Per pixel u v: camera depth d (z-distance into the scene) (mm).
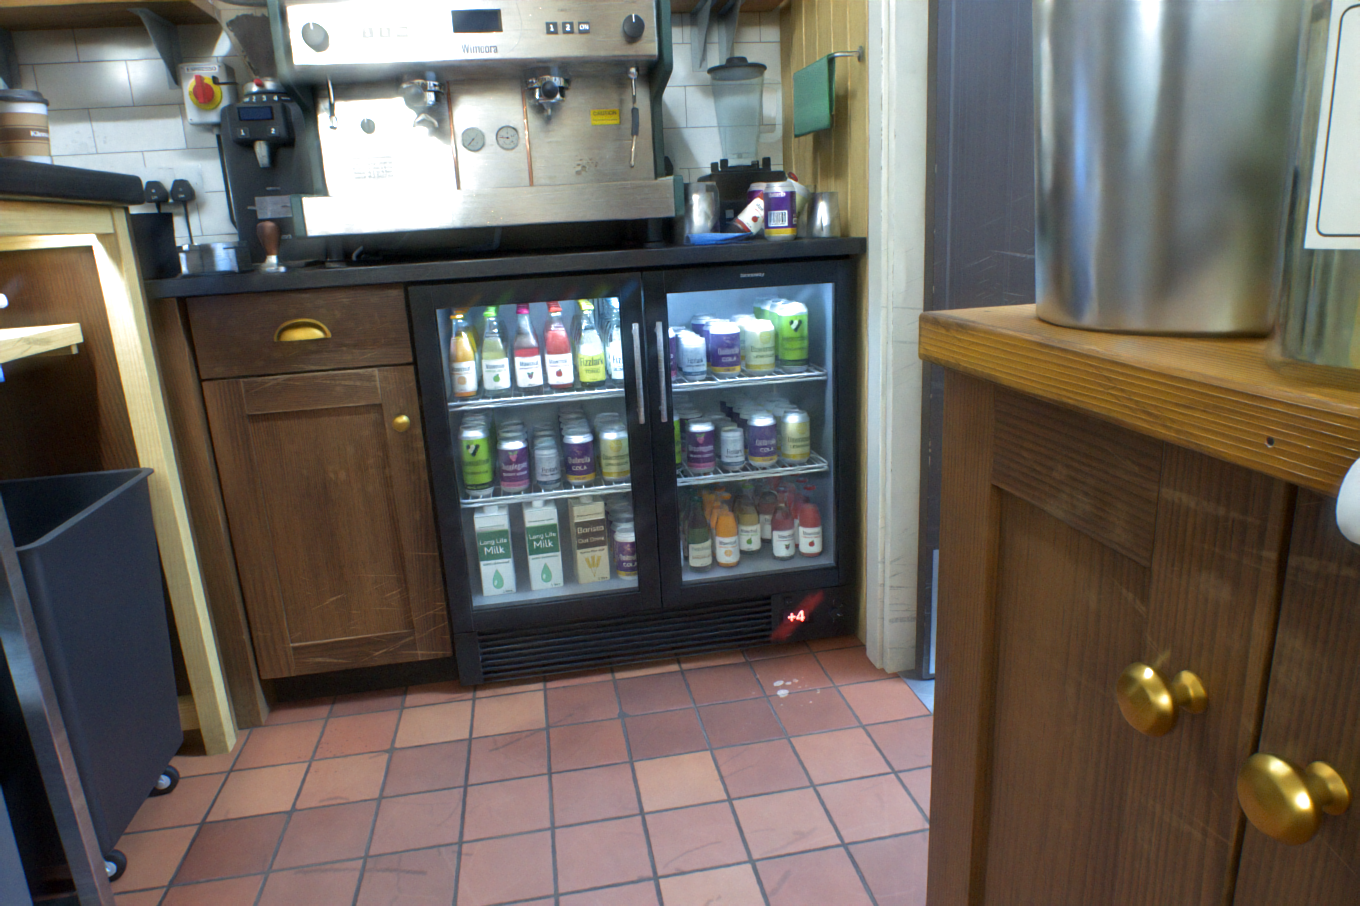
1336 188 292
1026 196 1573
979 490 578
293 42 1501
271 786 1564
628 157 1809
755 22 2135
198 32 1924
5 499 1454
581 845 1378
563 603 1825
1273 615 349
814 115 1774
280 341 1609
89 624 1258
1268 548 345
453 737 1693
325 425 1670
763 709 1735
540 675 1872
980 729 611
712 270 1705
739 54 2147
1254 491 350
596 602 1838
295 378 1630
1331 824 326
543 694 1835
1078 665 497
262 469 1669
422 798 1512
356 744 1684
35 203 1181
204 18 1871
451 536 1745
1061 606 509
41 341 1312
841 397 1821
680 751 1612
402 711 1795
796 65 2049
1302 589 331
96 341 1486
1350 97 284
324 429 1671
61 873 1360
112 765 1305
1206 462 374
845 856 1323
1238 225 404
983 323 521
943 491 631
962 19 1473
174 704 1544
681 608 1954
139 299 1472
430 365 1653
